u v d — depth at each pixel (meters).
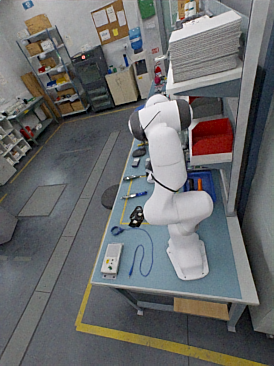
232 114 0.764
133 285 0.854
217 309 1.162
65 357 1.387
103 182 2.720
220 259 0.824
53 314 1.621
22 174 3.651
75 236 2.160
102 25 3.943
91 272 1.789
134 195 1.237
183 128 0.605
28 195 3.060
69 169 3.259
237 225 0.912
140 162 1.499
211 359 1.164
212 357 1.168
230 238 0.878
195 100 1.076
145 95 4.508
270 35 0.606
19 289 1.889
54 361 1.392
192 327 1.290
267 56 0.633
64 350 1.418
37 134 4.516
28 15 4.071
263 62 0.672
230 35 0.504
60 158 3.656
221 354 1.166
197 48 0.539
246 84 0.527
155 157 0.564
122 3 3.649
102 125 4.192
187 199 0.630
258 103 0.735
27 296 1.810
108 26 3.937
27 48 4.198
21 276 1.991
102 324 1.459
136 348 1.300
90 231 2.148
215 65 0.558
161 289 0.811
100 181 2.757
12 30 4.329
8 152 3.913
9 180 3.632
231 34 0.502
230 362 1.135
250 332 1.197
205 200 0.618
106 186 2.635
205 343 1.219
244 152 0.993
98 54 4.047
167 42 4.093
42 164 3.702
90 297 1.628
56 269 1.923
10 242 2.405
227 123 0.831
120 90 4.394
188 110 0.569
